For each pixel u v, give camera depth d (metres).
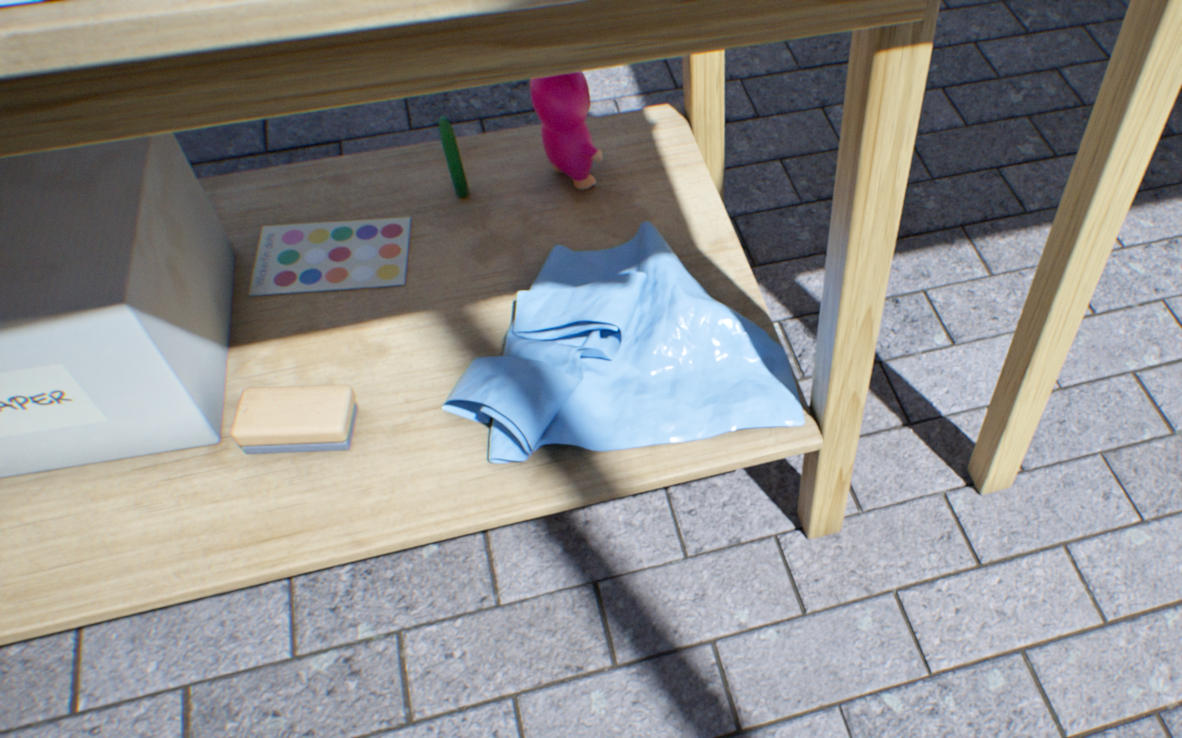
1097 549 1.106
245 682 0.980
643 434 0.913
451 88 0.529
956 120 1.533
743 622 1.037
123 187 0.820
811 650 1.024
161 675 0.982
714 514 1.112
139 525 0.846
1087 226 0.813
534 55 0.529
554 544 1.082
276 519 0.855
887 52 0.619
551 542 1.083
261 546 0.840
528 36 0.519
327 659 0.997
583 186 1.102
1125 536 1.117
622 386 0.945
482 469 0.892
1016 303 1.315
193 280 0.898
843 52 1.621
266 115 0.510
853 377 0.879
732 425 0.920
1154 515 1.136
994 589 1.071
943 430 1.190
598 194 1.105
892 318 1.291
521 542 1.082
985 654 1.029
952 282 1.338
